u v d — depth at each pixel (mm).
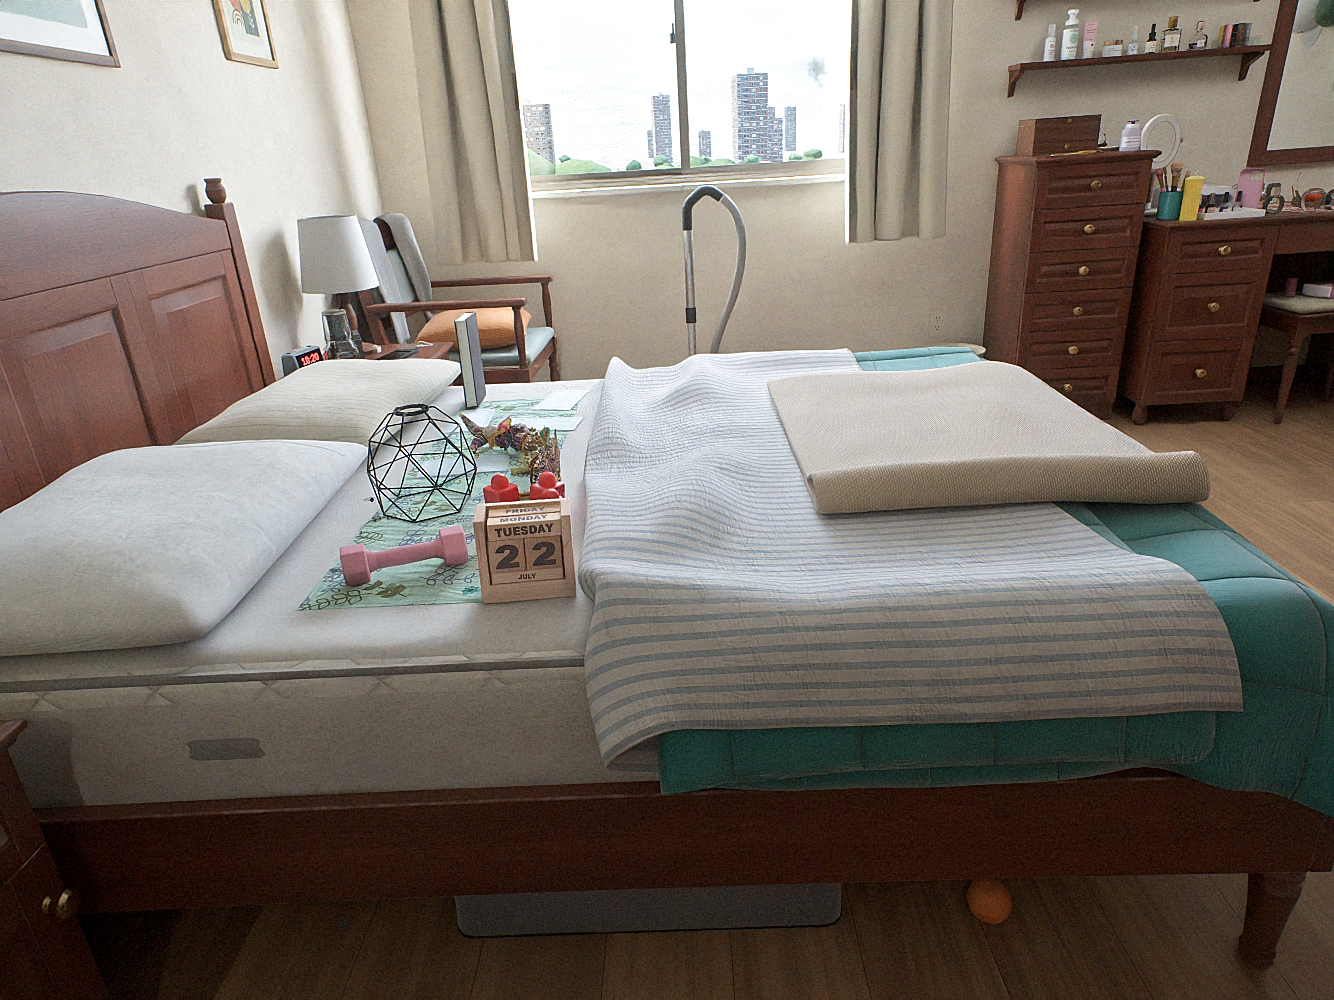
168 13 2105
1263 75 3324
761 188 3487
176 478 1403
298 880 1148
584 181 3530
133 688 1088
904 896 1362
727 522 1304
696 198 3194
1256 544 2398
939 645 1009
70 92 1752
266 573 1329
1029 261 3198
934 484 1323
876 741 1027
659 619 1040
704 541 1239
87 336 1680
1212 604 1014
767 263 3599
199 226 2073
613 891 1285
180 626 1049
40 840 1041
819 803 1092
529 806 1098
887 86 3160
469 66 3125
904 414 1745
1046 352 3329
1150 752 1026
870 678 1007
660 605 1049
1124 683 997
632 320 3694
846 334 3709
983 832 1107
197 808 1115
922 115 3205
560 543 1176
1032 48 3291
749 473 1518
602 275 3623
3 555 1141
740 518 1330
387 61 3326
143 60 1996
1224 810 1088
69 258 1635
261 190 2513
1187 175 3072
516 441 1760
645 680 1008
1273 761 1045
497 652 1086
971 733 1024
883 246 3569
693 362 2229
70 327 1643
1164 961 1240
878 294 3644
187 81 2168
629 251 3585
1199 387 3279
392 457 1815
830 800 1090
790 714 1010
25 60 1639
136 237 1835
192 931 1380
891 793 1085
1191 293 3144
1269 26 3262
